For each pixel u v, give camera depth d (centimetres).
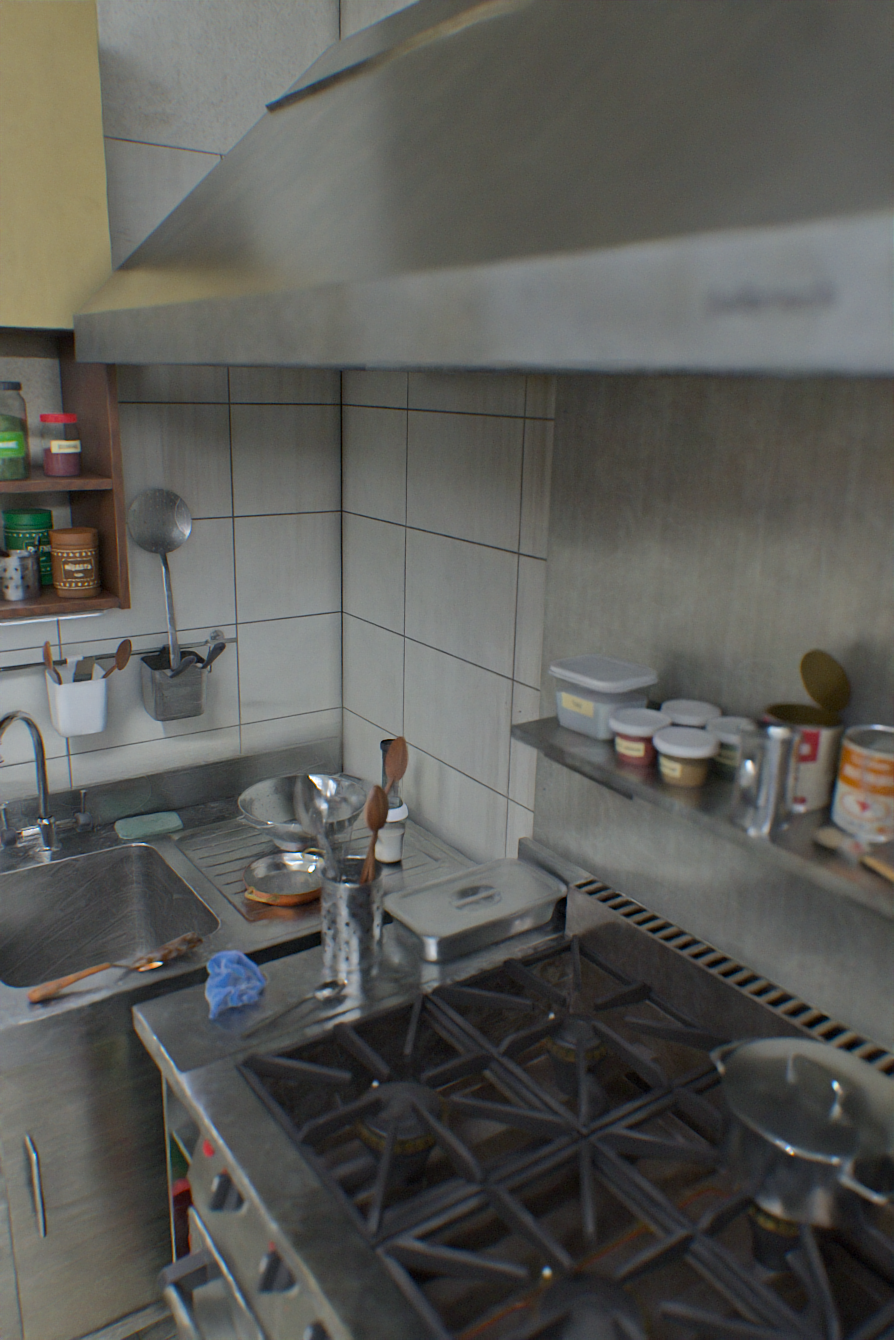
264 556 238.6
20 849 215.4
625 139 78.0
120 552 188.0
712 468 151.3
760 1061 128.3
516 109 98.2
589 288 70.2
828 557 137.1
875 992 140.3
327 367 198.1
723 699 155.5
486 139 97.9
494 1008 159.8
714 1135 158.8
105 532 192.3
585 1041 154.3
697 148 69.7
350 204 112.0
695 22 84.4
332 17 217.6
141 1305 185.3
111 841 220.1
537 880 188.5
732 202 62.3
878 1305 134.3
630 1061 147.2
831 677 133.4
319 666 254.2
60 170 165.6
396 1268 112.4
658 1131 164.5
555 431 178.8
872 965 140.1
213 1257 141.9
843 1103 120.7
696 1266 116.0
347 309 97.1
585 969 179.7
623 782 142.9
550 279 73.3
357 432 236.2
